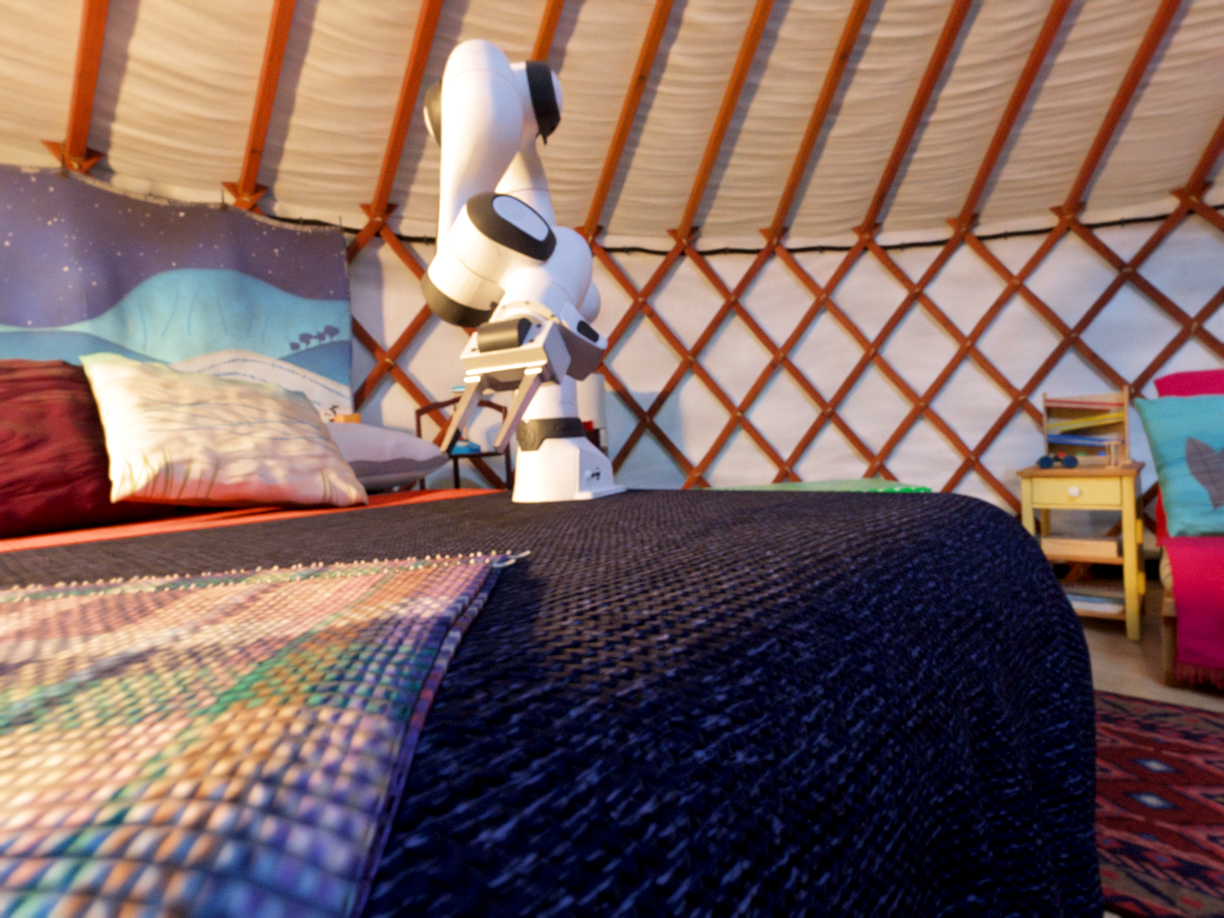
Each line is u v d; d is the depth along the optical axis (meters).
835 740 0.366
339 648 0.288
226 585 0.497
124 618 0.394
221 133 1.913
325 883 0.180
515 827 0.233
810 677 0.387
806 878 0.308
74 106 1.680
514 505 1.091
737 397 2.939
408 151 2.183
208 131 1.892
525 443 1.141
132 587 0.506
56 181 1.679
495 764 0.251
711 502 0.959
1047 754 0.695
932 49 2.187
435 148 2.202
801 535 0.620
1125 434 2.310
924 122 2.433
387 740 0.225
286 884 0.176
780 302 2.953
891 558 0.584
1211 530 1.774
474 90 0.852
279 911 0.171
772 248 2.888
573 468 1.135
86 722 0.238
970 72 2.252
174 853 0.175
